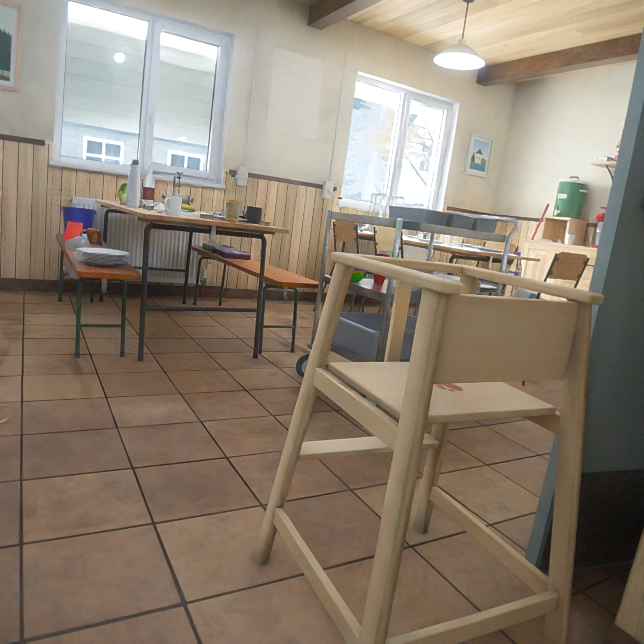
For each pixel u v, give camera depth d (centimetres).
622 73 474.0
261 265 287.2
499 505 166.6
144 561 119.3
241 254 366.3
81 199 386.0
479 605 119.5
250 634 102.6
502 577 130.7
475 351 85.6
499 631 111.9
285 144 464.5
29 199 377.8
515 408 96.1
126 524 131.9
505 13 404.3
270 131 455.0
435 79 525.6
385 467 183.1
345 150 495.0
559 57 463.0
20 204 375.7
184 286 415.6
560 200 499.2
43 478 147.2
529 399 102.9
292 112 460.7
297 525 142.1
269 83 444.5
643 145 110.4
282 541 134.1
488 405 95.9
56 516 130.9
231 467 169.0
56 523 128.2
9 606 100.4
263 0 425.3
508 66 513.4
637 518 137.3
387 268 89.9
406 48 501.0
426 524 144.6
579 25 404.9
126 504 140.5
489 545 120.2
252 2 421.4
